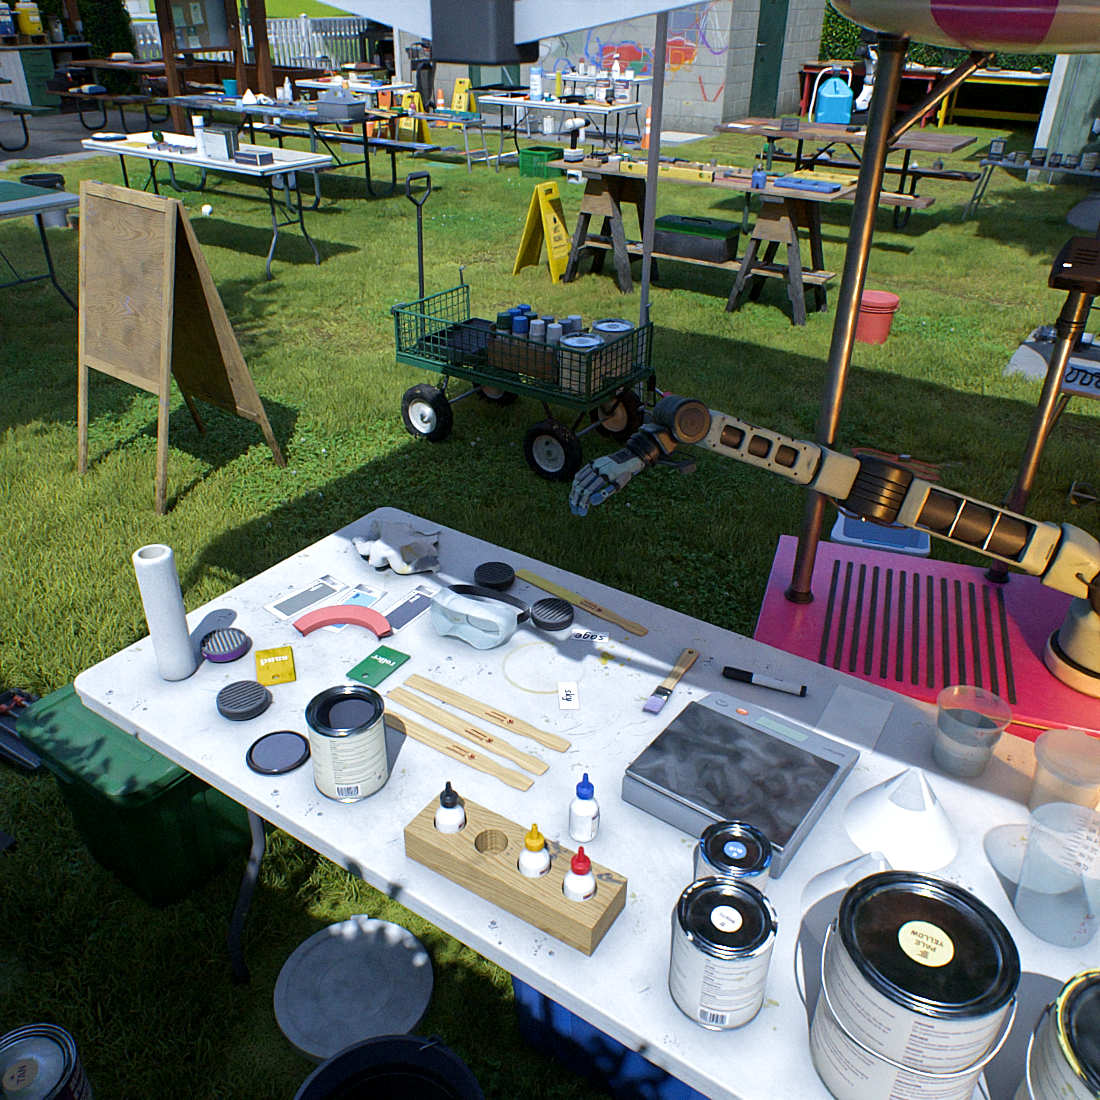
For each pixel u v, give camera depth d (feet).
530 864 3.858
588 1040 5.526
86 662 9.094
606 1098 5.711
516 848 4.000
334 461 12.831
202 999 6.125
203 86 41.079
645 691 5.155
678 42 40.792
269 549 10.990
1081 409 15.069
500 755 4.712
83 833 6.980
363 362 16.191
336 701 4.555
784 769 4.384
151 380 11.289
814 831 4.317
